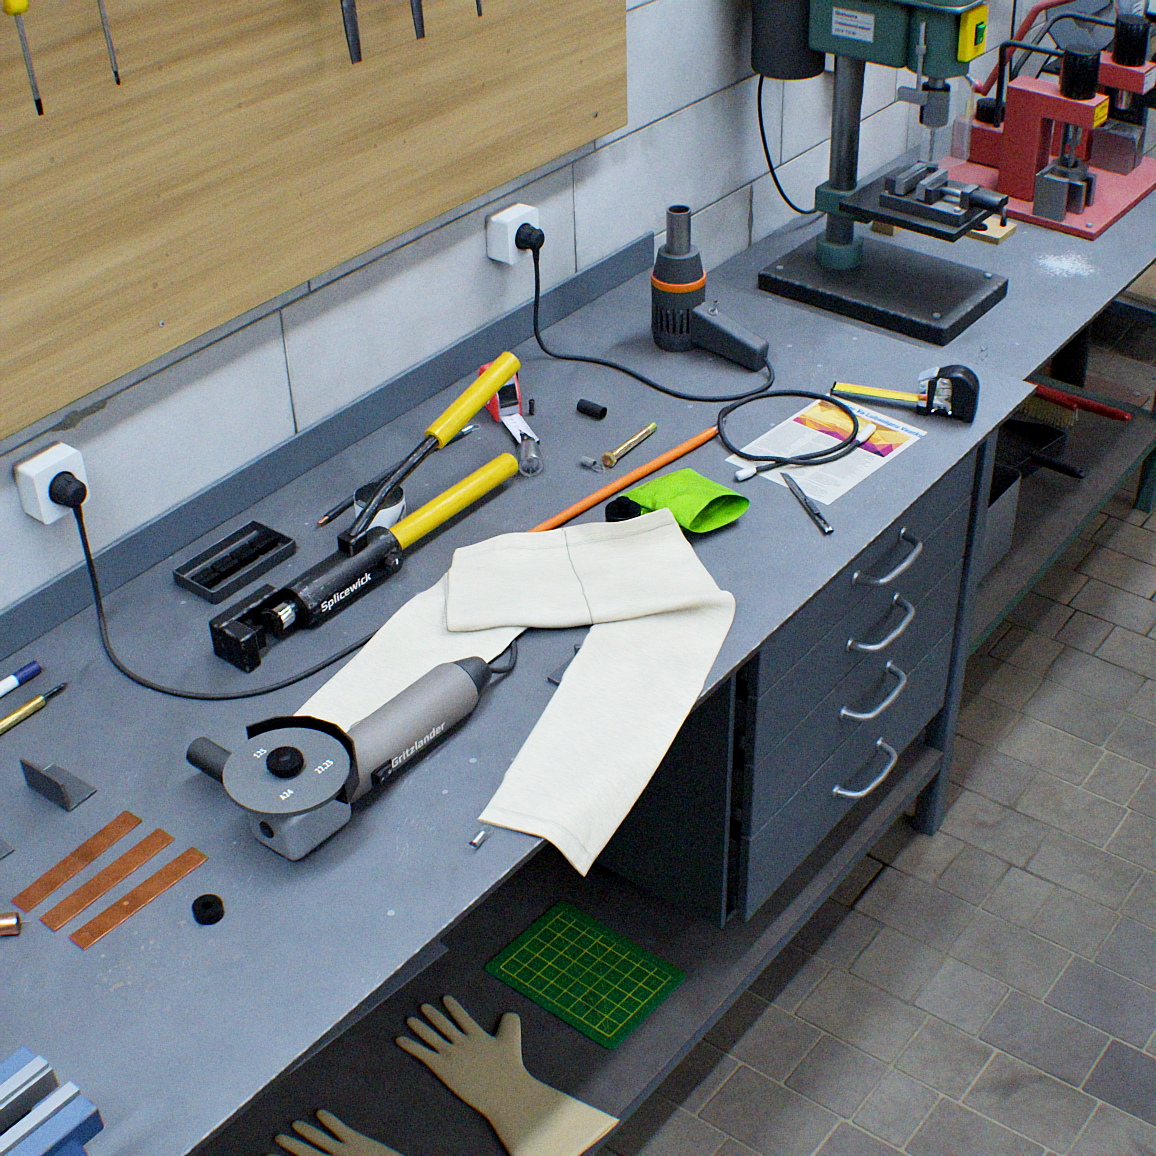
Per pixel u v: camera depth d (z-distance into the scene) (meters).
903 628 2.235
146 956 1.491
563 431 2.256
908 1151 2.286
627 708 1.766
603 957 2.354
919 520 2.271
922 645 2.458
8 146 1.603
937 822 2.813
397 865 1.587
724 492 2.034
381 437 2.256
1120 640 3.250
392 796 1.668
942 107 2.513
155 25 1.697
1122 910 2.653
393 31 1.990
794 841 2.311
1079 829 2.815
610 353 2.439
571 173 2.446
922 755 2.696
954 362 2.395
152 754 1.726
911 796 2.648
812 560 1.991
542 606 1.887
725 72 2.685
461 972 2.339
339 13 1.906
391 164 2.074
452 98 2.121
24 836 1.624
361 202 2.055
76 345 1.769
